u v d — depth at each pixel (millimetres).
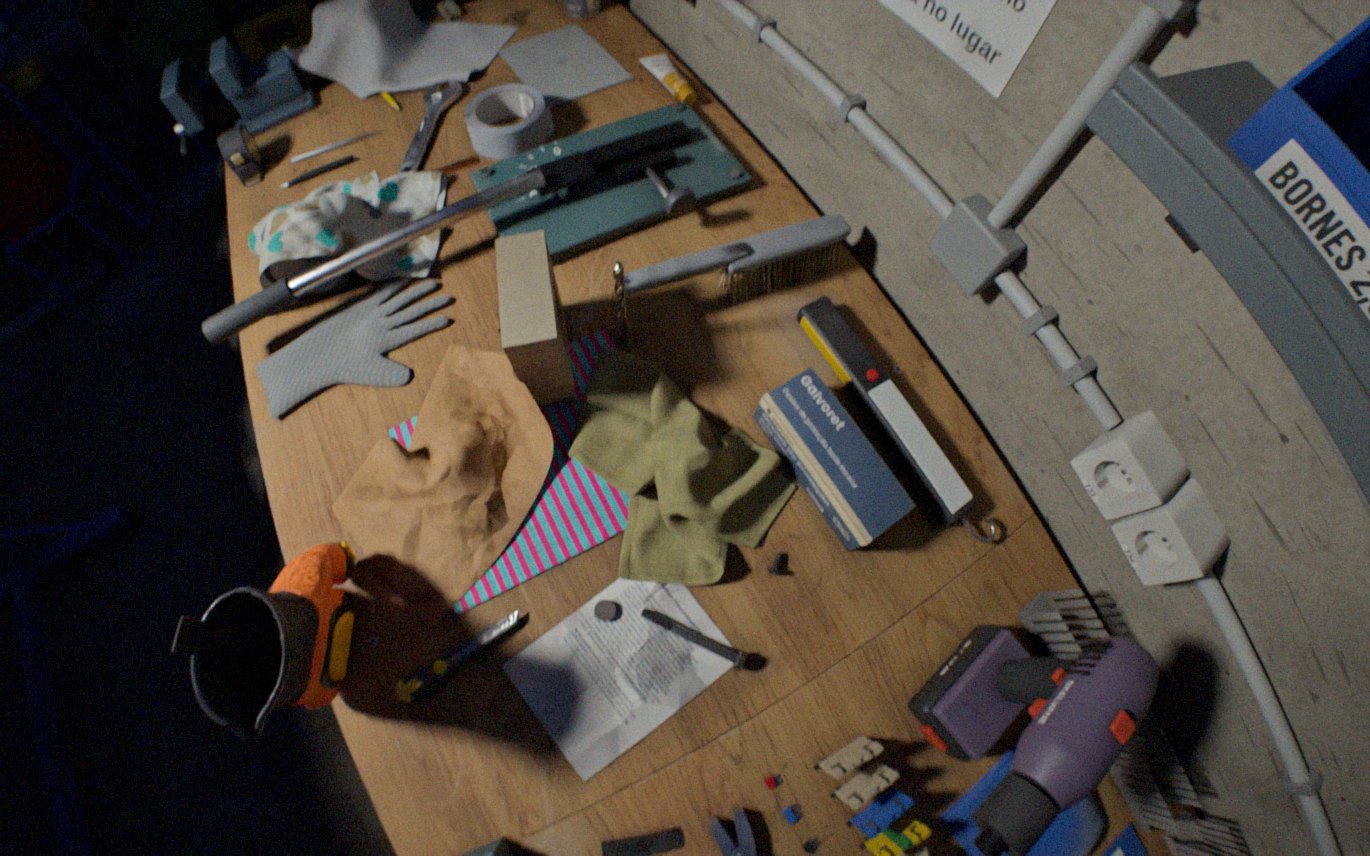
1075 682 290
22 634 976
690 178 631
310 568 375
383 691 428
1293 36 168
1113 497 382
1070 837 375
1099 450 377
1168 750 374
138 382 1463
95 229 1432
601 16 800
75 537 1165
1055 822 385
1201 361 307
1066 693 288
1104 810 402
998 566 494
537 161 633
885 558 494
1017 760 279
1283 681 297
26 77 1050
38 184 1180
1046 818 245
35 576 1078
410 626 451
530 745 421
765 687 448
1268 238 127
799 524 503
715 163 643
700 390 549
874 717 440
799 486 517
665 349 564
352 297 574
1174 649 406
